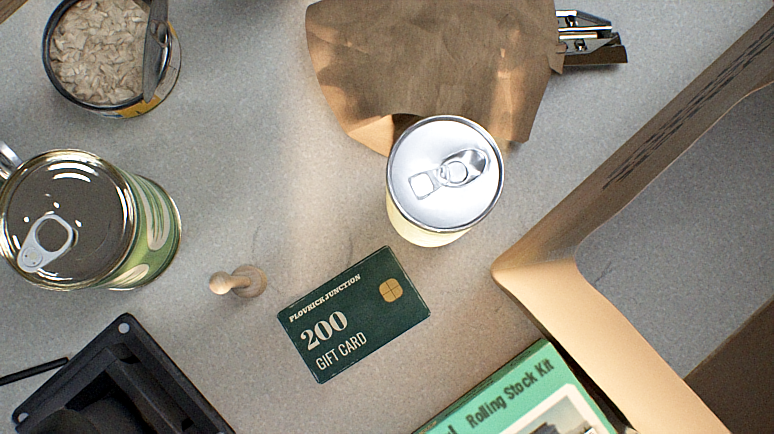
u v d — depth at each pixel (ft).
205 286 1.937
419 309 1.923
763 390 1.552
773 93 1.955
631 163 1.446
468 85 1.816
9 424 1.920
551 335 1.828
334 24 1.859
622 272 1.930
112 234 1.595
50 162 1.604
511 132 1.875
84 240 1.598
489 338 1.922
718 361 1.842
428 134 1.450
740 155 1.946
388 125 1.819
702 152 1.947
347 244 1.941
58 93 1.973
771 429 1.404
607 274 1.930
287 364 1.923
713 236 1.933
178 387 1.883
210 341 1.928
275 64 1.972
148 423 1.773
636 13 1.972
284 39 1.976
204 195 1.952
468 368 1.918
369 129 1.849
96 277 1.588
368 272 1.930
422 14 1.834
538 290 1.461
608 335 1.232
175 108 1.967
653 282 1.927
